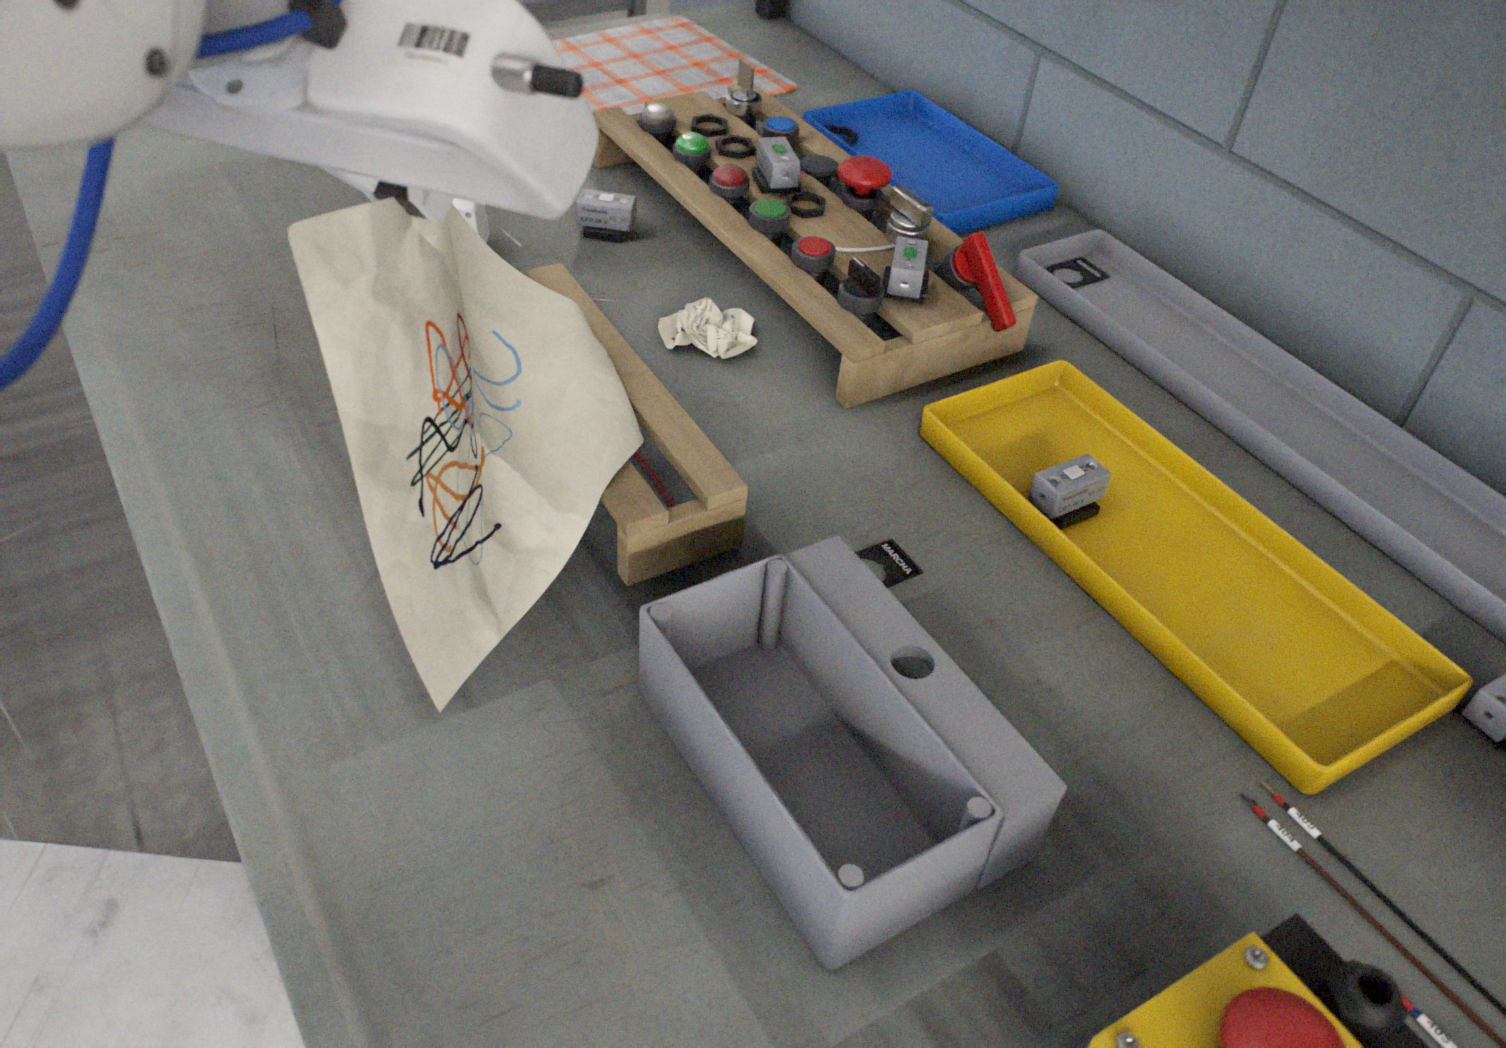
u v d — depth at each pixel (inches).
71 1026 21.25
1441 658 24.28
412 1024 18.32
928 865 18.62
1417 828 22.21
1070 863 21.17
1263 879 21.19
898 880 18.34
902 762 21.29
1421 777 23.07
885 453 29.19
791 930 19.88
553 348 26.88
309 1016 18.31
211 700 22.49
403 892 19.91
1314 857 21.60
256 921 22.91
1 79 8.89
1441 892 21.24
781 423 29.78
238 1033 21.35
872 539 26.93
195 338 30.72
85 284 32.16
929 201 38.51
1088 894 20.74
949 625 25.16
